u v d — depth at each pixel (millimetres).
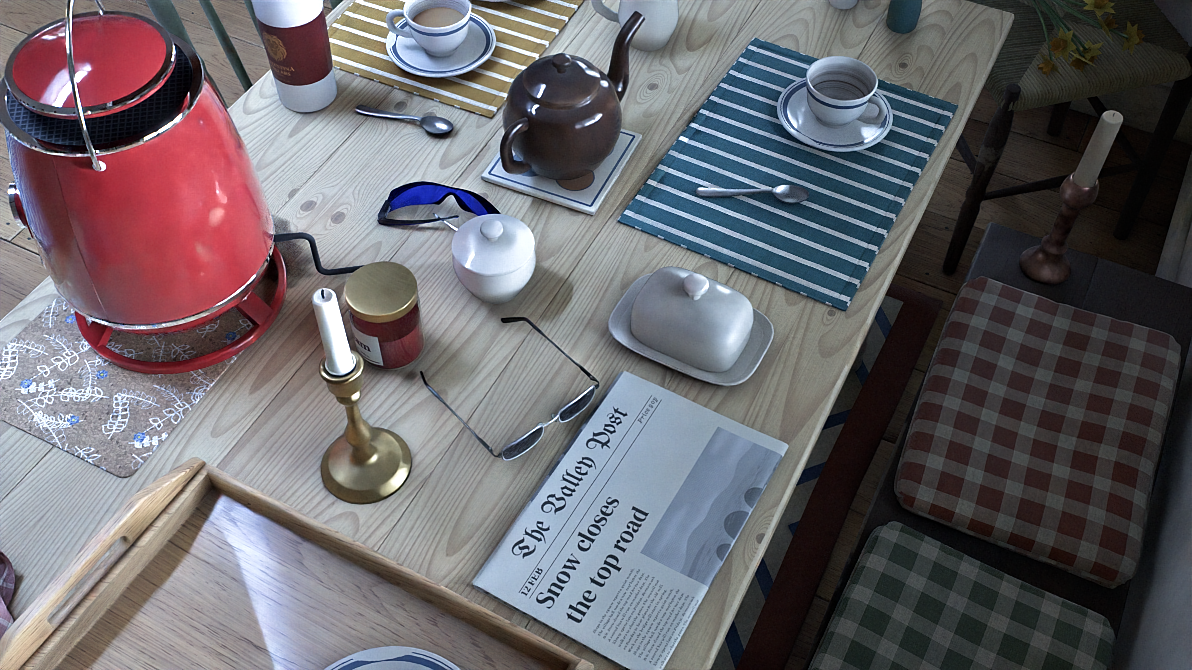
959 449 1543
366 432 1144
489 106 1539
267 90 1556
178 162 1098
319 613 1090
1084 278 1785
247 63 2778
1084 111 2696
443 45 1554
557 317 1323
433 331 1308
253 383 1262
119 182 1077
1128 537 1466
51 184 1080
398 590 1105
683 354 1265
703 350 1246
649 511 1162
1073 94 2072
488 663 1062
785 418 1241
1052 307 1700
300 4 1405
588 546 1137
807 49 1623
